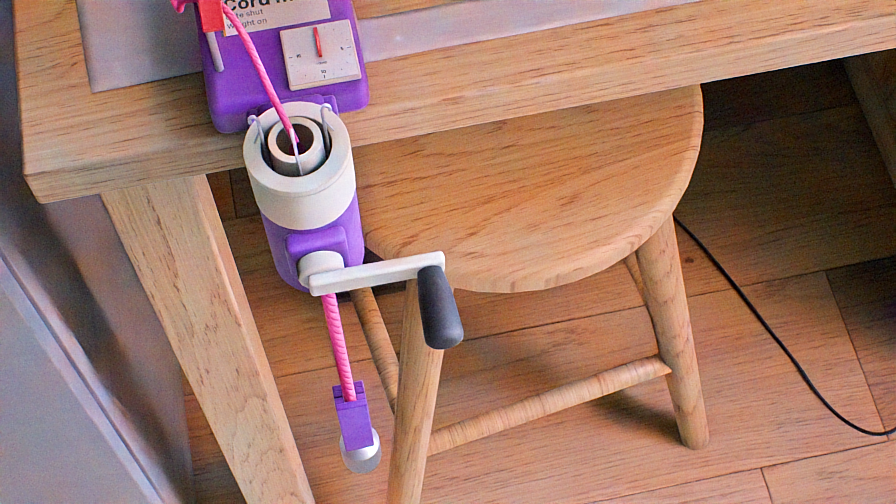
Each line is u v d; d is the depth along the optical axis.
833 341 1.366
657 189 0.933
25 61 0.636
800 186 1.452
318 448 1.323
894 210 1.436
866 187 1.450
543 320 1.383
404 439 1.119
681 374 1.187
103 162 0.611
